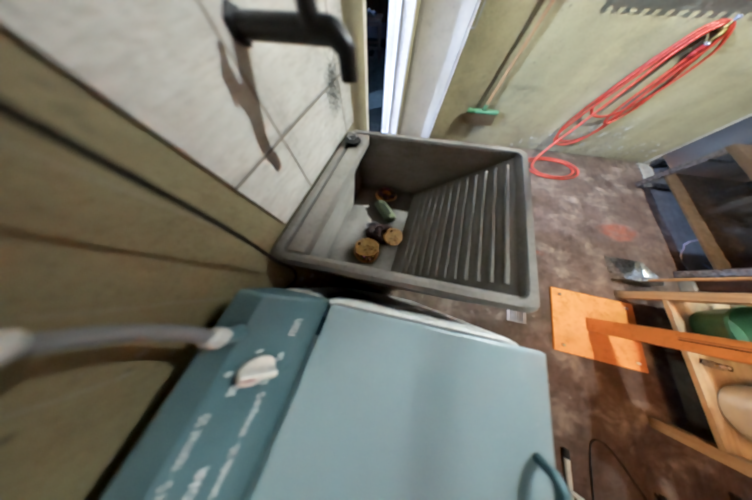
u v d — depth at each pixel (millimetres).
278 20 158
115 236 145
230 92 187
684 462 767
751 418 637
